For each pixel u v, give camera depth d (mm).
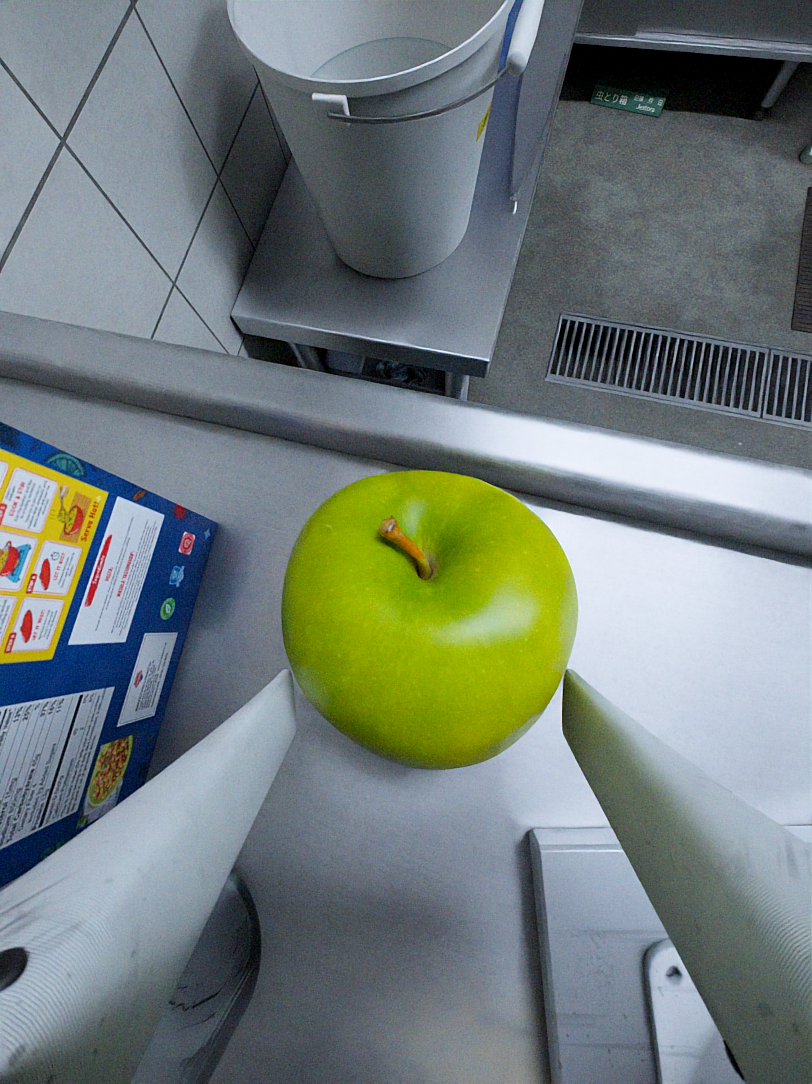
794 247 1065
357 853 177
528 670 99
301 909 175
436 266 576
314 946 171
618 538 191
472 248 576
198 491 216
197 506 214
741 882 58
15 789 128
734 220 1096
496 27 349
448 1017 162
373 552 109
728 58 1197
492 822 174
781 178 1106
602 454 177
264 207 614
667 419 1012
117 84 374
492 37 361
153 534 167
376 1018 164
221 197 528
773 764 168
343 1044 164
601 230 1129
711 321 1049
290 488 211
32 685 127
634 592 186
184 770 82
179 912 69
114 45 363
